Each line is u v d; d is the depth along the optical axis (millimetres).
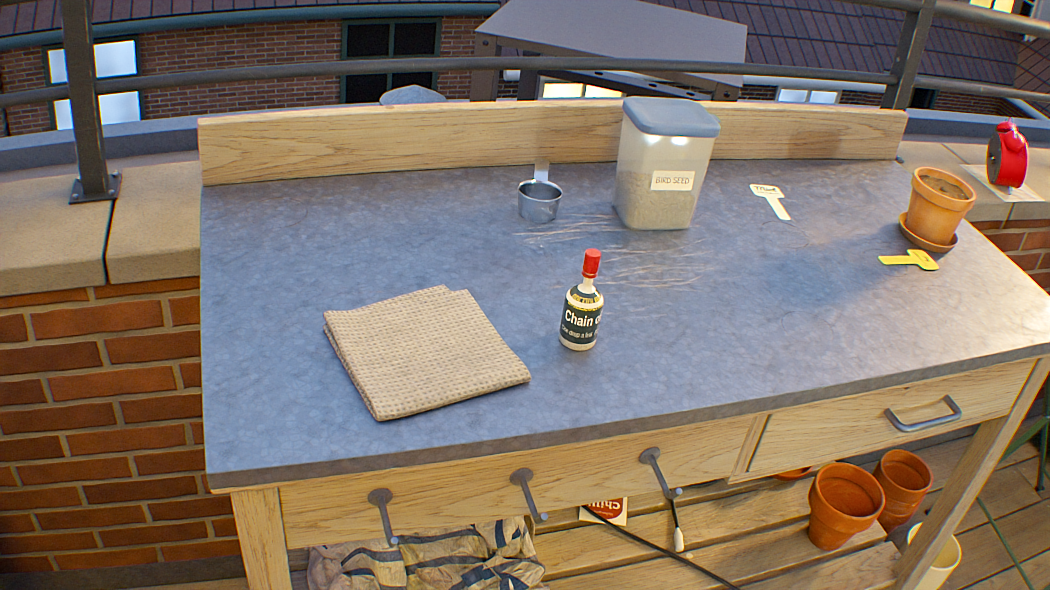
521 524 1319
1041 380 1080
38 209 1164
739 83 2183
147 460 1353
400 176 1124
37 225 1129
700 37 2483
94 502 1373
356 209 1045
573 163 1210
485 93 2383
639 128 991
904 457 1796
